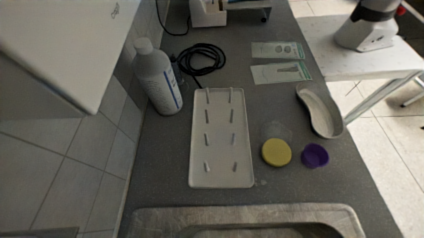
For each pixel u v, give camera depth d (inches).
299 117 20.24
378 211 15.21
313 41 29.92
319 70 24.03
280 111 20.75
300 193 16.05
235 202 15.83
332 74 26.18
